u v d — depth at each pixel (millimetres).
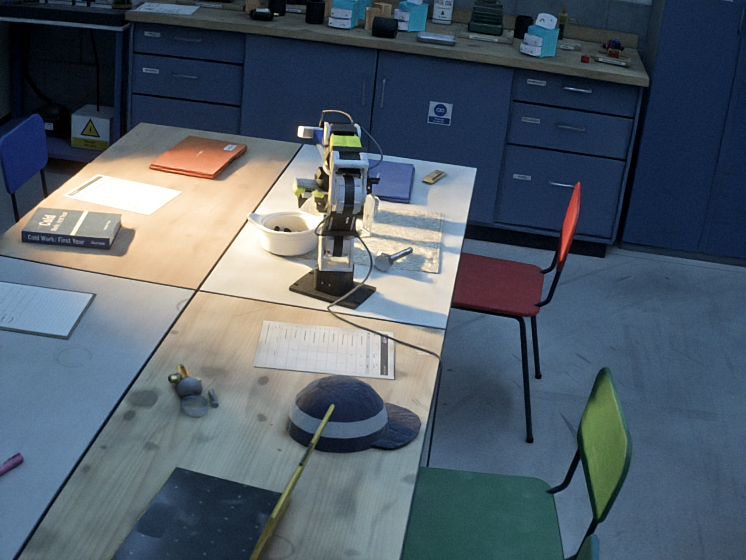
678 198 4805
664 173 4768
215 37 4591
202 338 2238
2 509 1586
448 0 4903
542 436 3356
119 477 1734
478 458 3199
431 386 2171
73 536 1562
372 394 1949
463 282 3335
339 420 1893
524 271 3470
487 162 4646
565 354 3904
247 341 2252
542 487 2338
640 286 4569
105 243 2585
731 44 4513
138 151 3308
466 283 3330
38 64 5351
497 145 4612
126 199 2916
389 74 4543
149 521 1616
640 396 3663
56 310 2250
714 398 3697
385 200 3144
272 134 4698
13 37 5306
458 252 2847
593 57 4664
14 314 2203
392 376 2187
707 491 3135
